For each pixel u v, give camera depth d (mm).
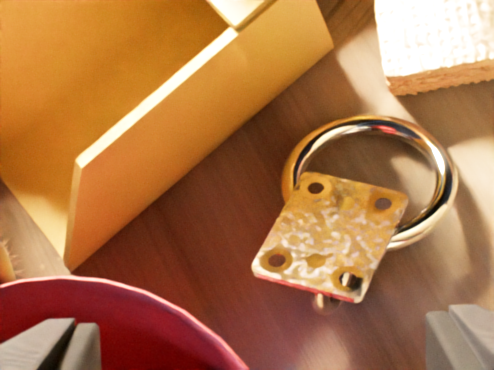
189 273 339
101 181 310
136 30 365
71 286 216
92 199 314
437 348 92
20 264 353
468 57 322
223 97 319
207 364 232
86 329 96
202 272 338
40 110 364
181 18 363
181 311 207
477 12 325
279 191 340
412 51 327
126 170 314
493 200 324
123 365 256
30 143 362
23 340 90
